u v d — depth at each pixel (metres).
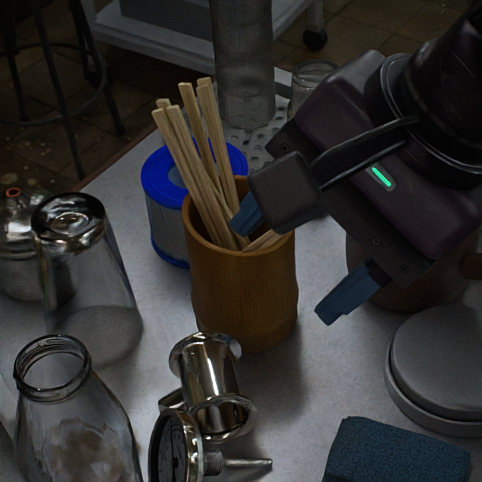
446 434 0.829
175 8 2.540
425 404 0.825
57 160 2.593
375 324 0.921
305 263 0.983
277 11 2.636
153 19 2.607
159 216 0.957
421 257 0.457
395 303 0.919
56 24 3.066
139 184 1.084
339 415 0.851
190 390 0.817
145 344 0.920
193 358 0.834
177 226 0.951
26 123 2.305
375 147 0.415
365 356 0.895
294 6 2.675
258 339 0.891
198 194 0.848
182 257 0.981
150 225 0.991
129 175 1.096
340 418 0.848
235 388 0.814
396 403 0.853
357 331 0.916
